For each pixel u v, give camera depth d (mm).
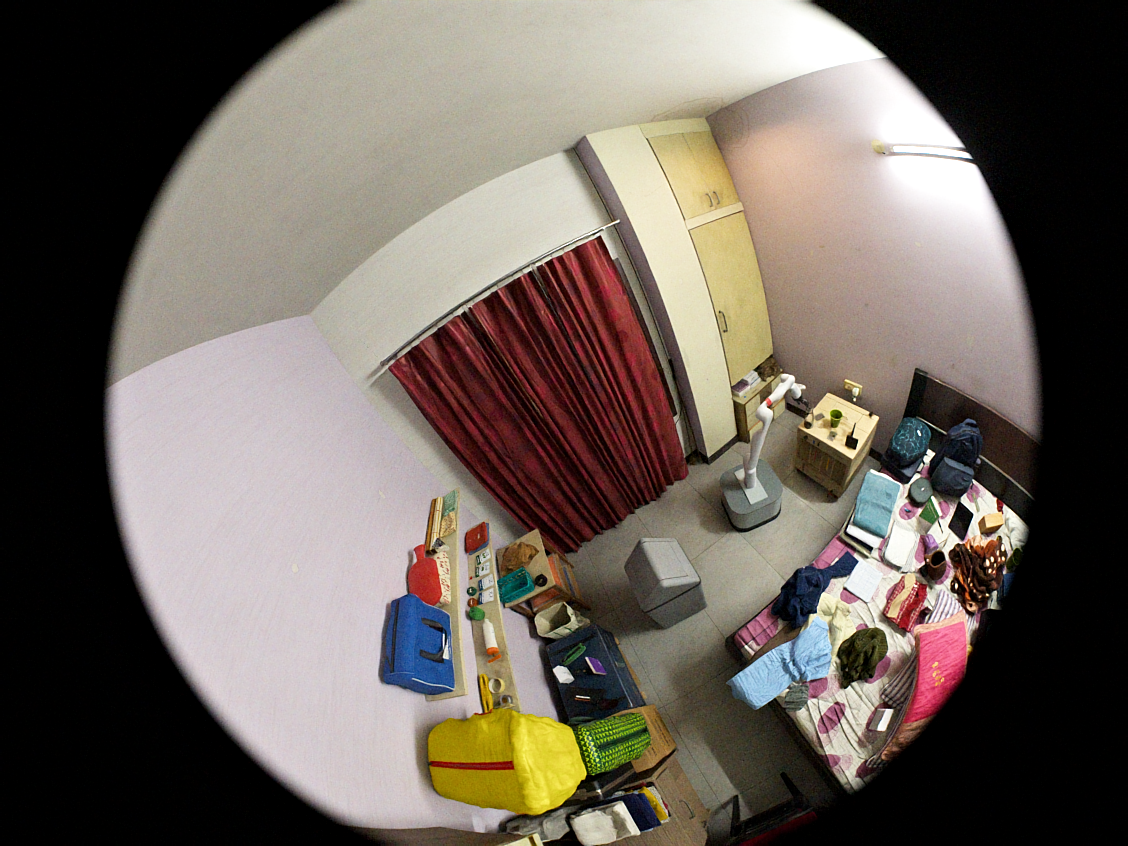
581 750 508
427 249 1393
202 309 321
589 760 466
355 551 885
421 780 285
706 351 2075
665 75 624
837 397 1698
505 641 1111
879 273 932
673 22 255
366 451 1347
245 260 397
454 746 387
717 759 669
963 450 527
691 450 2627
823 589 908
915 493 817
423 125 511
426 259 1416
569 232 1612
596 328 1797
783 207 1335
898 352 1038
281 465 714
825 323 1599
